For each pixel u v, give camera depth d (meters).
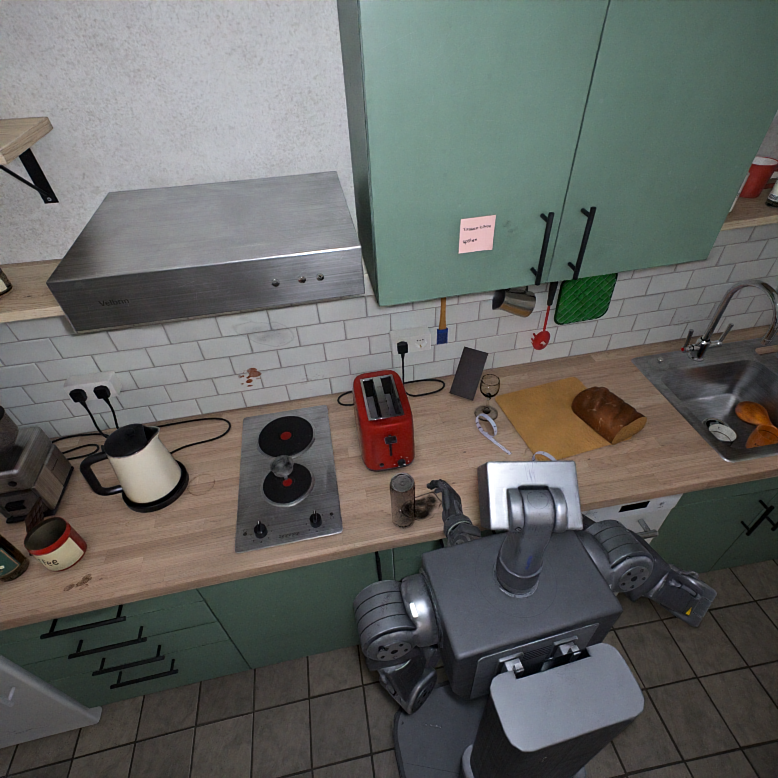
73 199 1.143
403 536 1.267
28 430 1.339
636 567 0.789
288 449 1.493
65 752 1.718
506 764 0.676
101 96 1.025
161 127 1.079
